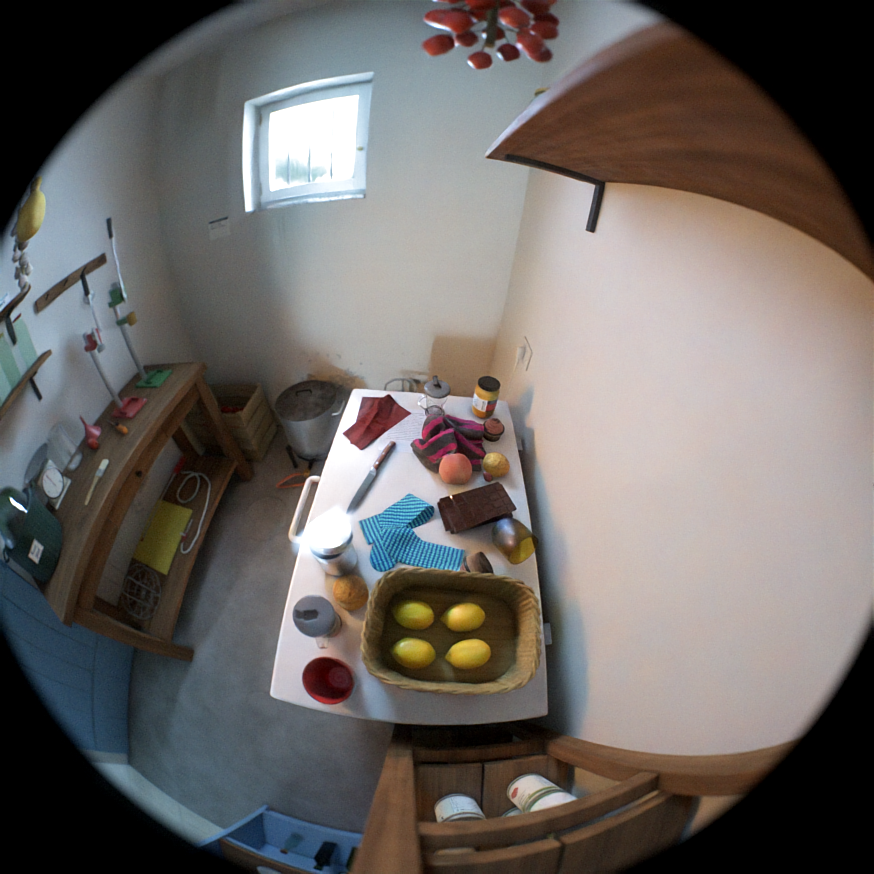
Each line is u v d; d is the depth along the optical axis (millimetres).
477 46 388
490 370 1606
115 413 770
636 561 345
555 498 673
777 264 106
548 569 647
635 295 379
